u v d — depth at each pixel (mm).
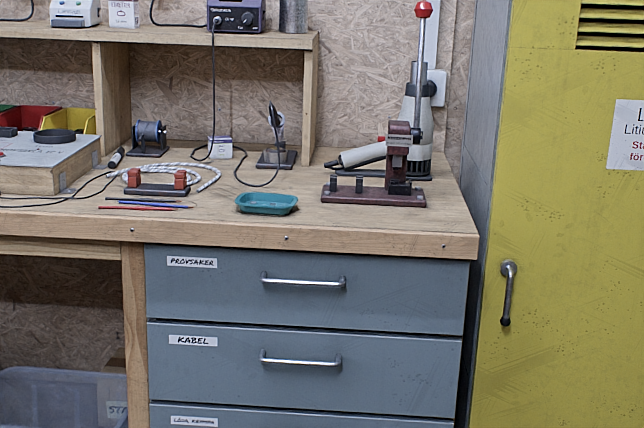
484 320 1589
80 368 2228
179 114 1980
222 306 1444
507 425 1656
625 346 1587
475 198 1714
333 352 1458
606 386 1616
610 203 1502
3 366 2241
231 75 1943
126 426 2020
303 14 1785
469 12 1878
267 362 1429
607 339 1585
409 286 1410
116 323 2179
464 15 1881
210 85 1954
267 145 1967
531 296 1568
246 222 1381
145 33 1692
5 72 1975
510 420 1652
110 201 1467
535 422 1650
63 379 2242
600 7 1841
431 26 1860
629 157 1474
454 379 1459
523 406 1641
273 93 1950
